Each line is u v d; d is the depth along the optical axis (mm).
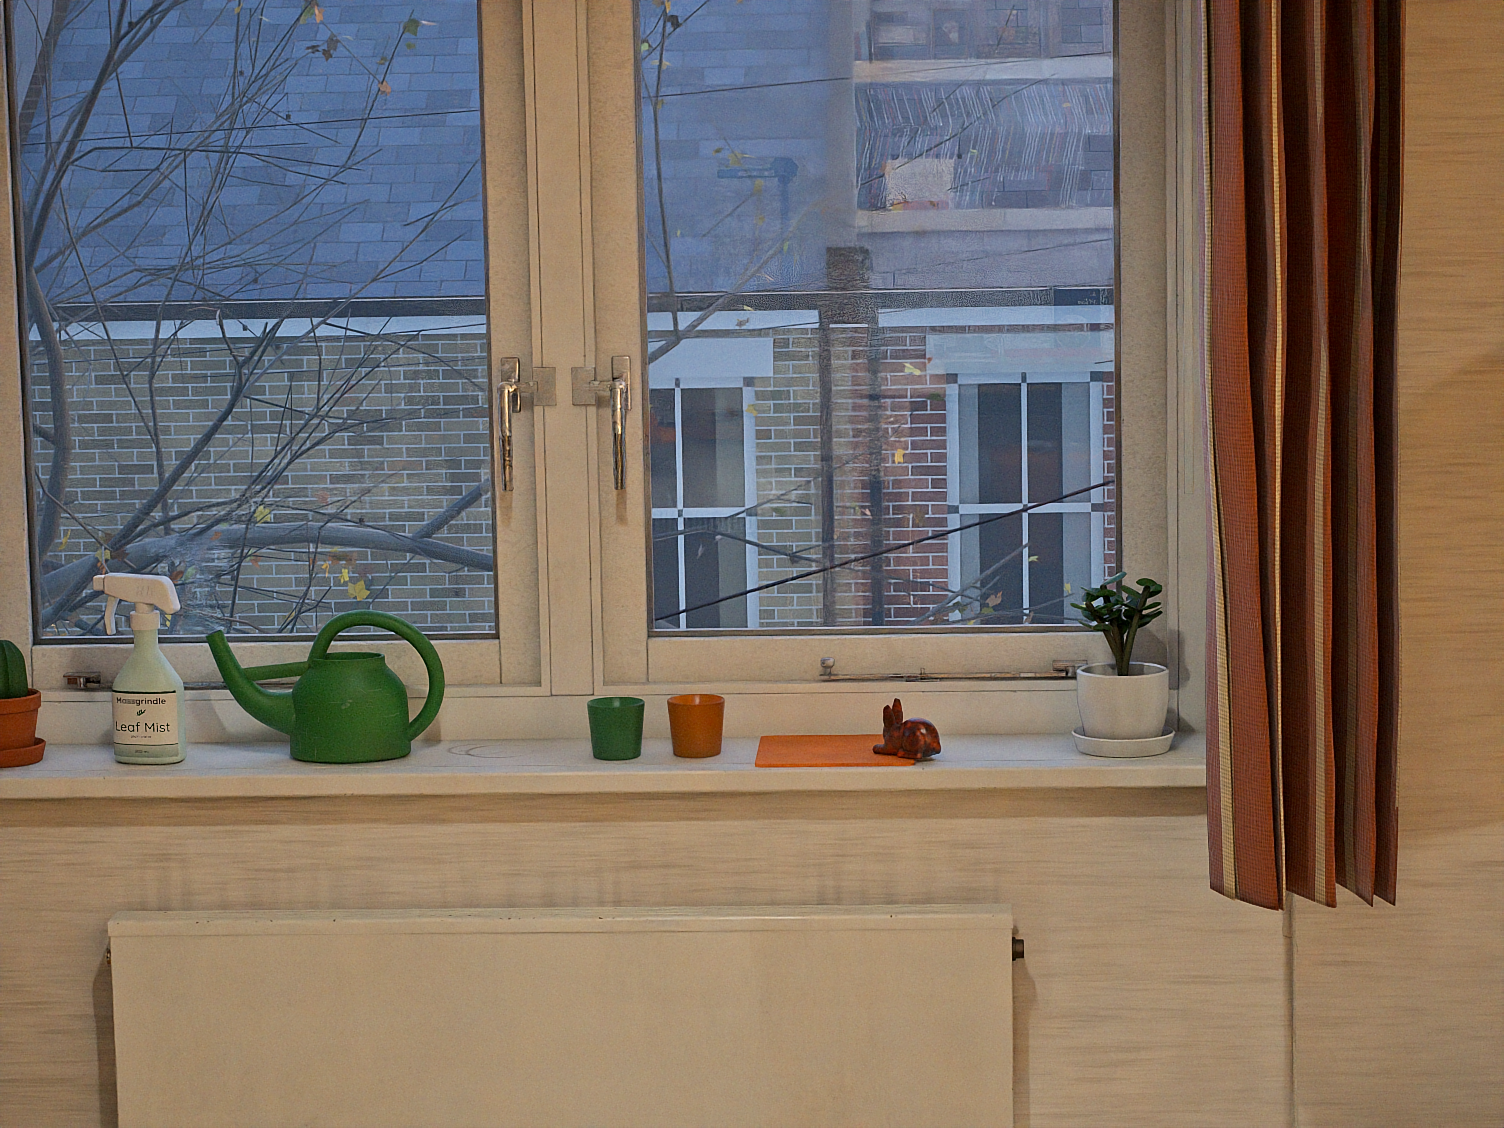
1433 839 4082
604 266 4223
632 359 4236
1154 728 4102
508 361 4236
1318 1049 4120
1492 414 4015
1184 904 4105
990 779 4055
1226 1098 4133
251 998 4090
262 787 4093
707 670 4282
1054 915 4113
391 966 4078
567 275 4200
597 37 4187
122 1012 4099
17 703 4154
